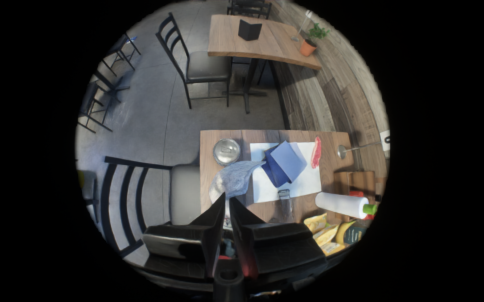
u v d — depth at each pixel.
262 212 0.354
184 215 0.579
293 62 0.574
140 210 0.420
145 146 1.085
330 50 0.522
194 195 0.611
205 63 0.840
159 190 1.002
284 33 0.638
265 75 1.448
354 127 0.476
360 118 0.433
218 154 0.276
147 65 1.347
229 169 0.170
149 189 0.992
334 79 0.561
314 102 0.785
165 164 1.067
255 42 0.559
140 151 1.067
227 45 0.528
